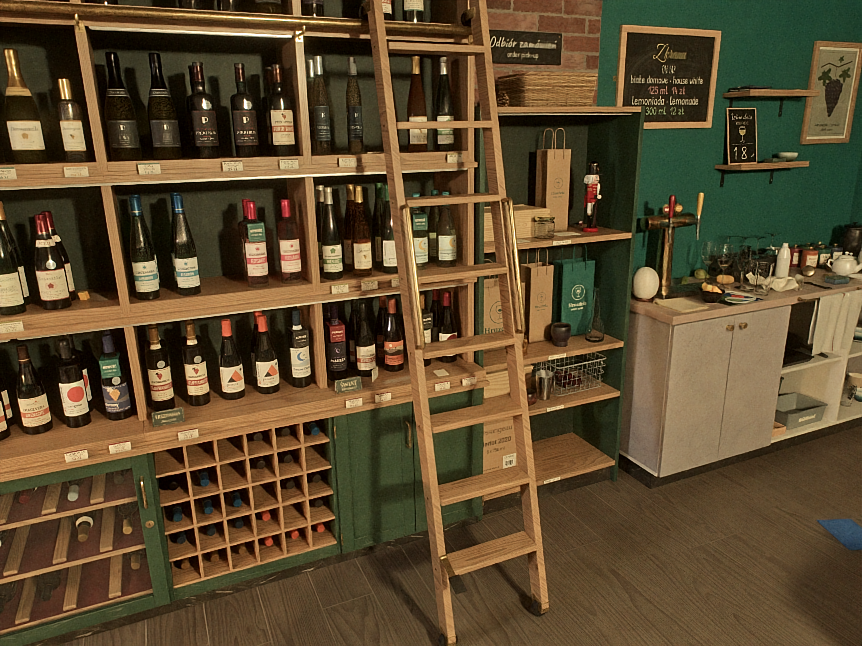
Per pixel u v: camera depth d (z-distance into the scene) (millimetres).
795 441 3480
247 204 2185
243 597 2414
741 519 2839
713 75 3191
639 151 2704
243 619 2304
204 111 2029
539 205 2855
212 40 2241
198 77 2018
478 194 2144
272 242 2507
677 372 2859
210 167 2052
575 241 2688
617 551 2638
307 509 2423
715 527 2785
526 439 2209
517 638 2194
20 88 1832
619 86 2978
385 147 2030
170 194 2176
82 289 2272
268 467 2410
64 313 1986
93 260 2263
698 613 2293
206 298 2152
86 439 2038
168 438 2110
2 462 1921
